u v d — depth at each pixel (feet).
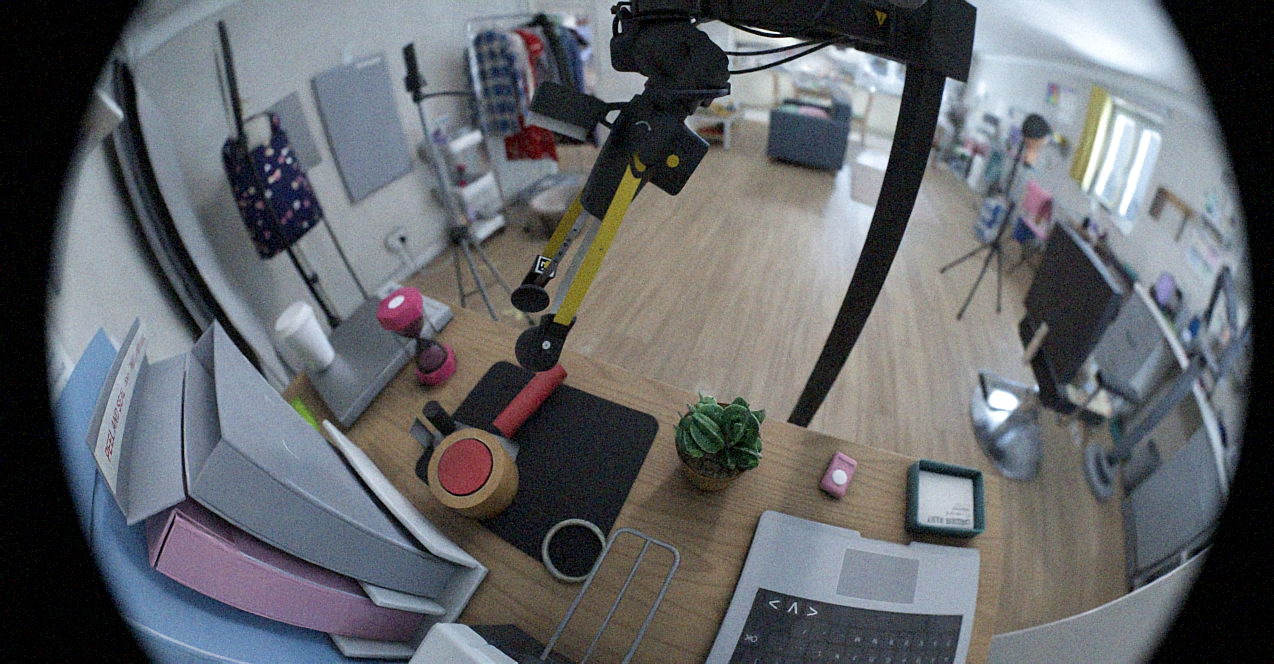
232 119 0.905
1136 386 1.860
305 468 0.549
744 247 6.869
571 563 1.026
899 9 0.623
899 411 3.924
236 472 0.277
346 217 4.921
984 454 3.174
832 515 1.093
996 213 6.547
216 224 2.349
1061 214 5.525
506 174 8.679
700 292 5.873
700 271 6.308
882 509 1.068
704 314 5.478
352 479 0.890
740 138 13.383
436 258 7.291
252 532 0.284
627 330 5.292
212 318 1.349
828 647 0.704
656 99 0.674
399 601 0.625
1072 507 1.994
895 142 1.002
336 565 0.483
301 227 2.622
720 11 0.723
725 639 0.788
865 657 0.639
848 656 0.660
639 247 6.981
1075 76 2.984
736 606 0.870
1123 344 2.327
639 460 1.326
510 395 1.569
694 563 1.025
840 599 0.825
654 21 0.668
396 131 5.192
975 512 0.915
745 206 8.278
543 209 6.659
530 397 1.400
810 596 0.856
